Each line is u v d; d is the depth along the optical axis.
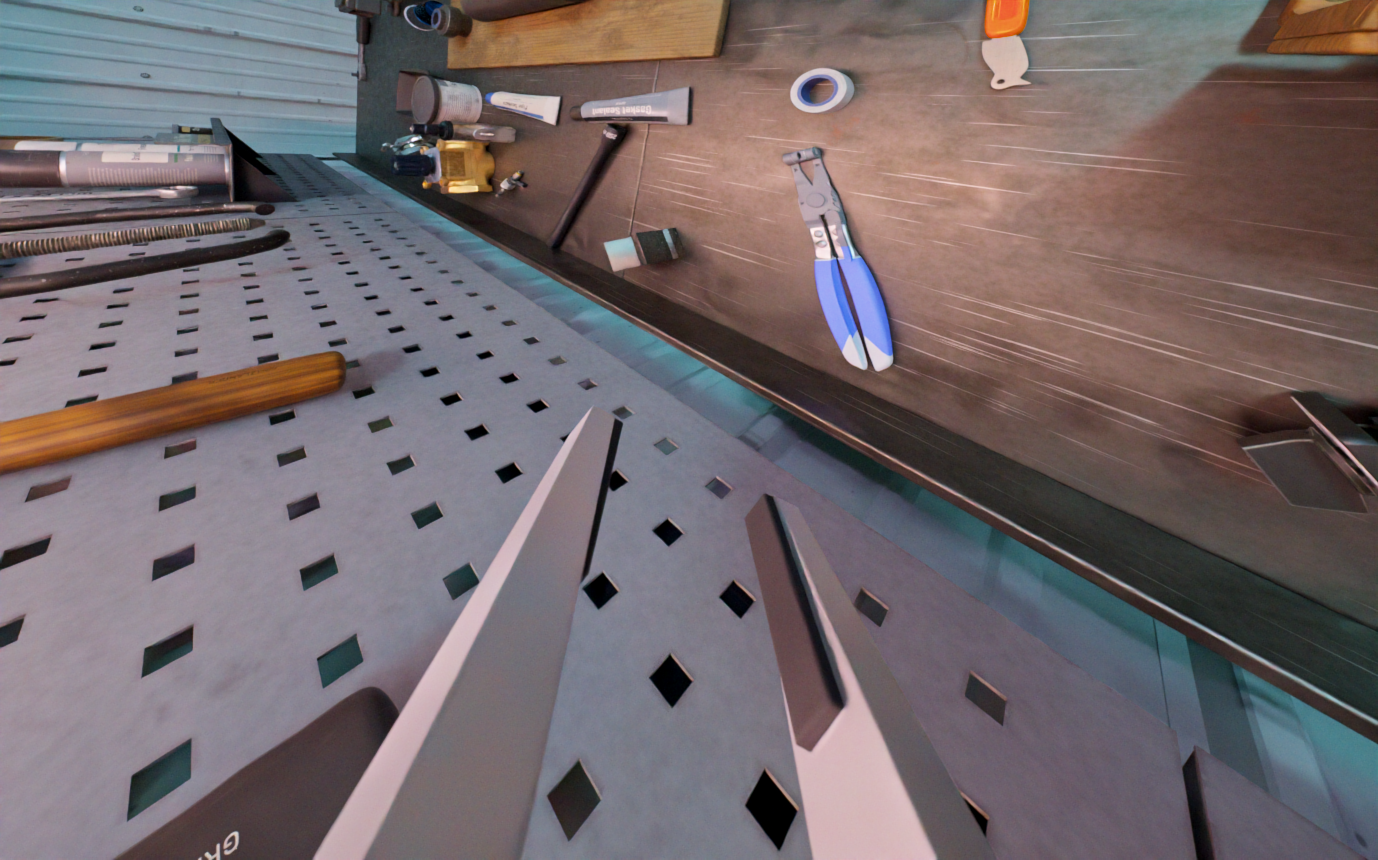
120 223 0.523
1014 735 0.138
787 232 0.364
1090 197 0.238
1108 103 0.232
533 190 0.646
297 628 0.146
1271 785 0.156
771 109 0.370
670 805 0.116
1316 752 0.177
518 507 0.200
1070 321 0.246
